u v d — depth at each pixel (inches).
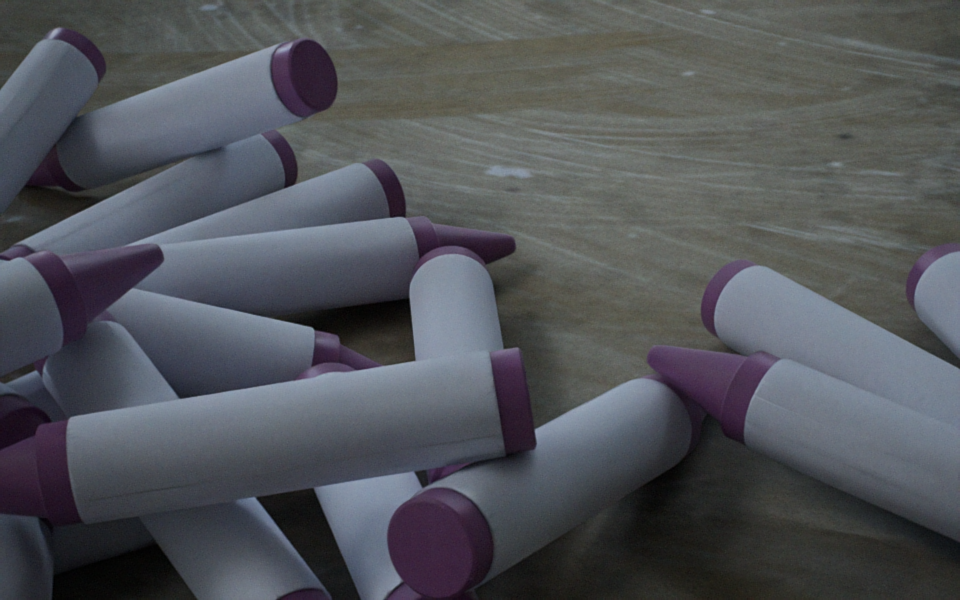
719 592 13.79
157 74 22.39
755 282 16.04
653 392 14.67
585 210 18.82
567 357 16.58
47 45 19.26
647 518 14.59
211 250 16.73
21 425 13.91
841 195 18.70
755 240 18.07
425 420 12.93
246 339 15.46
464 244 17.51
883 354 14.99
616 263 17.90
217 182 18.64
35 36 23.65
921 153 19.33
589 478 13.60
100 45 23.26
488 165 19.79
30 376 15.61
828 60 21.38
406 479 14.11
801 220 18.34
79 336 14.11
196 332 15.36
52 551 13.62
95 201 19.74
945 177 18.86
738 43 21.95
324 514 14.92
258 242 16.88
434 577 12.68
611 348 16.66
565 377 16.32
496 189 19.33
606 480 13.78
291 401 13.02
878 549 14.08
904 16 22.26
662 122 20.35
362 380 13.08
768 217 18.43
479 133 20.45
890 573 13.84
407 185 19.54
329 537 14.67
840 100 20.49
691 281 17.52
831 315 15.49
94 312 14.14
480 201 19.14
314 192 18.05
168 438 12.96
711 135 20.01
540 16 23.04
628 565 14.13
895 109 20.21
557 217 18.74
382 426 12.93
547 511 13.15
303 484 13.09
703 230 18.31
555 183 19.35
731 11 22.75
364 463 13.01
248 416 12.98
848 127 19.94
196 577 13.28
